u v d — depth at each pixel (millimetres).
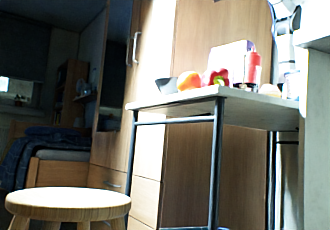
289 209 1503
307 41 807
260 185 1589
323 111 851
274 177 1523
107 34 2220
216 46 1519
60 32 5548
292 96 983
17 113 5090
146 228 1368
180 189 1368
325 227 818
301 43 822
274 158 1534
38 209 667
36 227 2234
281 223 1531
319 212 813
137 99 1637
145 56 1623
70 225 2345
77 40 5678
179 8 1432
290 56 1345
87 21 5154
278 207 1555
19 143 2536
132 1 1878
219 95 769
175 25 1416
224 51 1337
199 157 1428
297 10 1350
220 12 1545
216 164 751
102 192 900
